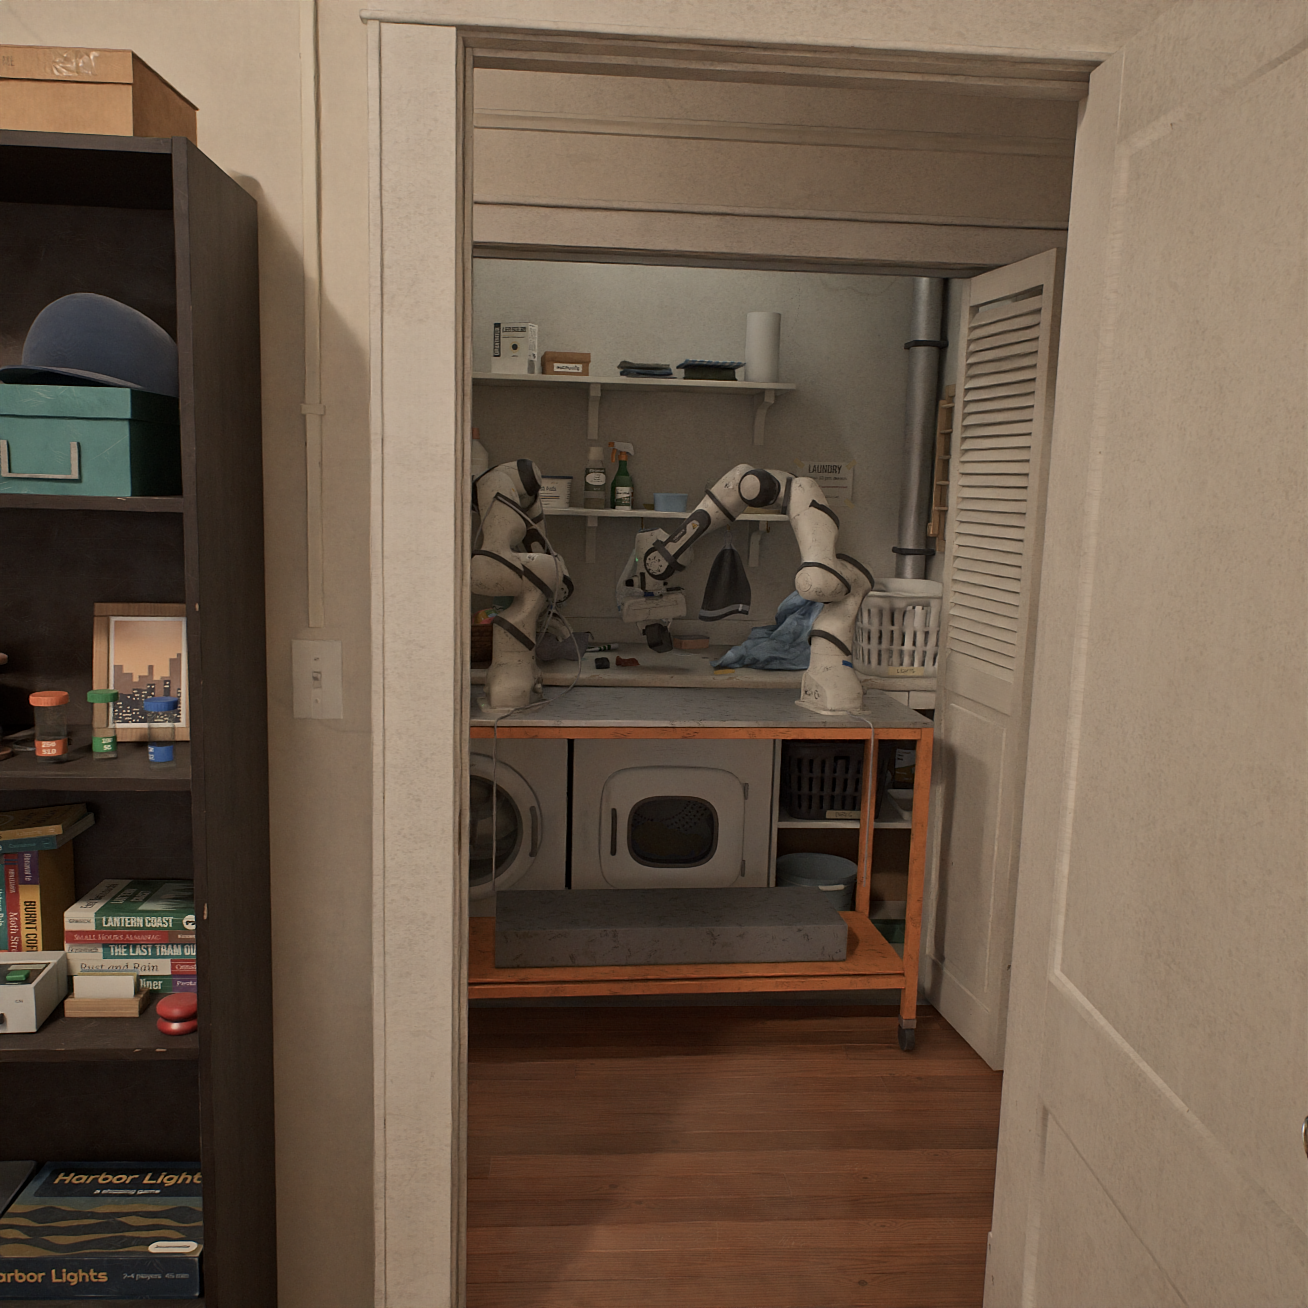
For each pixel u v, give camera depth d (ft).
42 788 4.472
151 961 5.108
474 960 10.159
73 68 4.171
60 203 5.004
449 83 5.165
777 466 13.607
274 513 5.440
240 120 5.182
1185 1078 4.406
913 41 5.279
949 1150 8.802
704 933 10.177
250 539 5.076
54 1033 4.750
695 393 13.415
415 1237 5.956
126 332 4.575
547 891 10.933
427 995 5.772
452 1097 5.904
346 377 5.375
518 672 9.868
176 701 4.596
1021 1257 5.918
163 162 4.269
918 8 5.258
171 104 4.565
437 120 5.183
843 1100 9.465
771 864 12.005
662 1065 9.943
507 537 9.946
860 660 12.058
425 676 5.541
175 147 4.139
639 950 10.131
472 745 11.493
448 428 5.381
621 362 12.671
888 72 5.475
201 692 4.424
